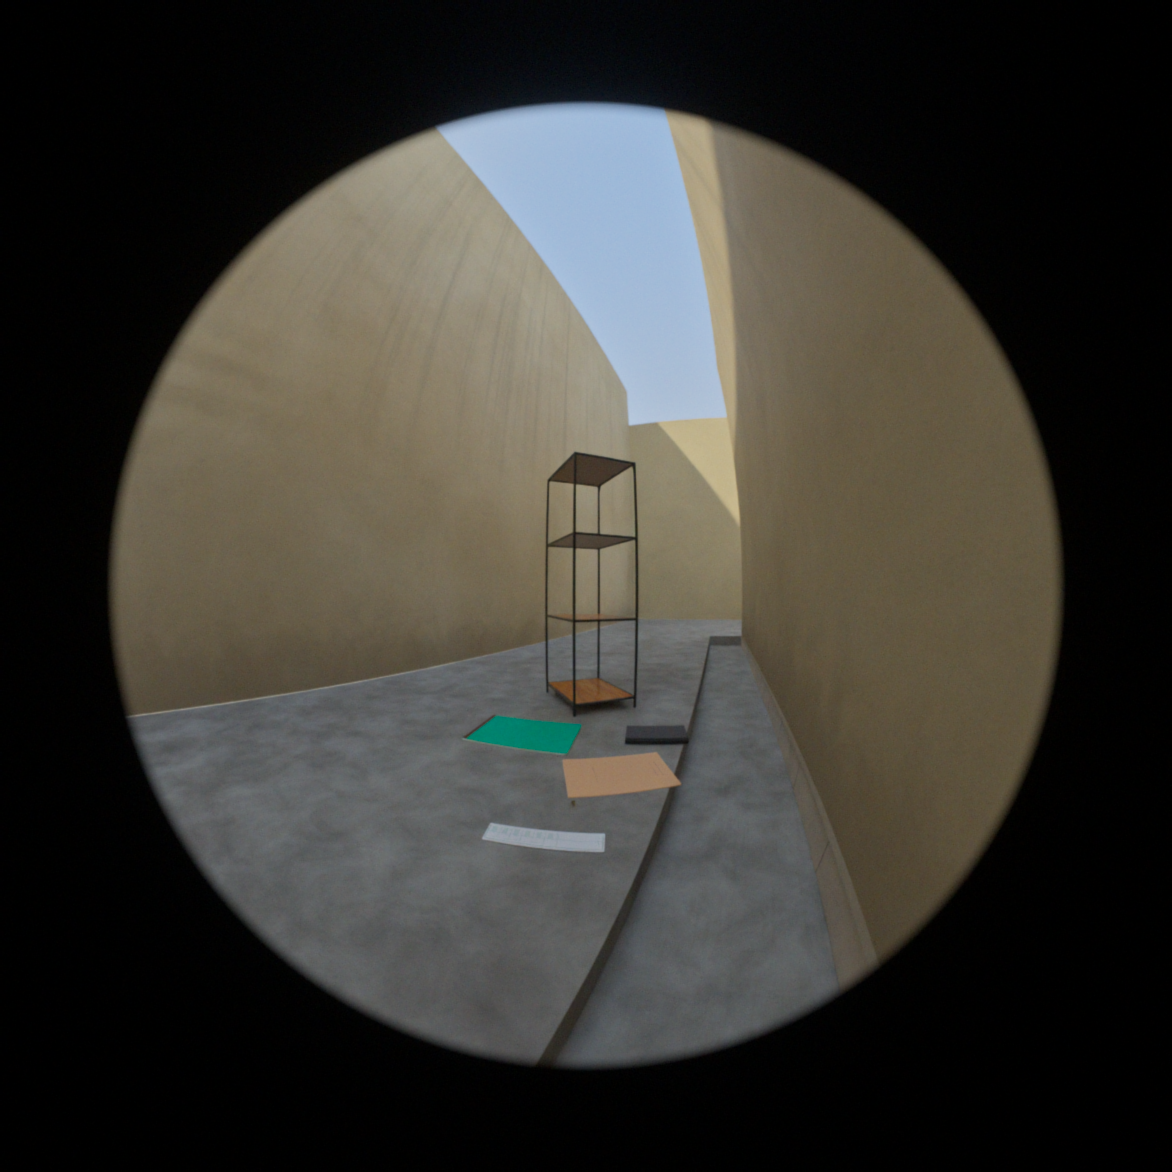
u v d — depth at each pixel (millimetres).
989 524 145
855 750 437
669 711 1389
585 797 735
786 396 883
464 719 1246
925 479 252
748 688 2019
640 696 1639
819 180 160
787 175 218
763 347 1005
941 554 236
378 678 1693
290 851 309
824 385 533
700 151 530
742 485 3065
